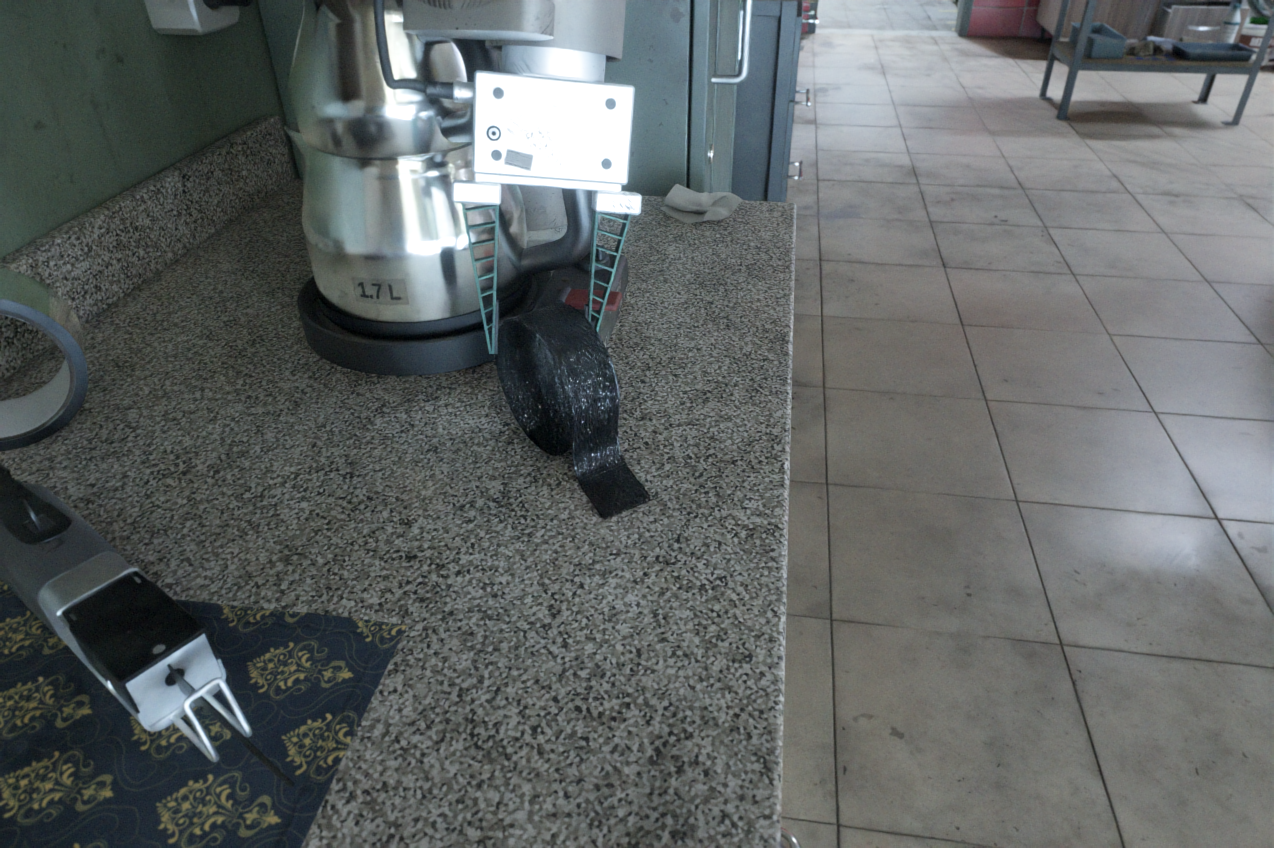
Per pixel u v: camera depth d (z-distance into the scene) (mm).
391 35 535
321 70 544
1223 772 1331
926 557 1726
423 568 463
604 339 636
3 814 348
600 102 472
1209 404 2166
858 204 3318
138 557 472
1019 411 2148
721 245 813
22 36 638
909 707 1434
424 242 586
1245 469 1949
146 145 772
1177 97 4548
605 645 418
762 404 590
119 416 585
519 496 512
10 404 579
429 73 548
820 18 6461
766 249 804
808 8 5936
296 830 342
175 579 458
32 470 536
